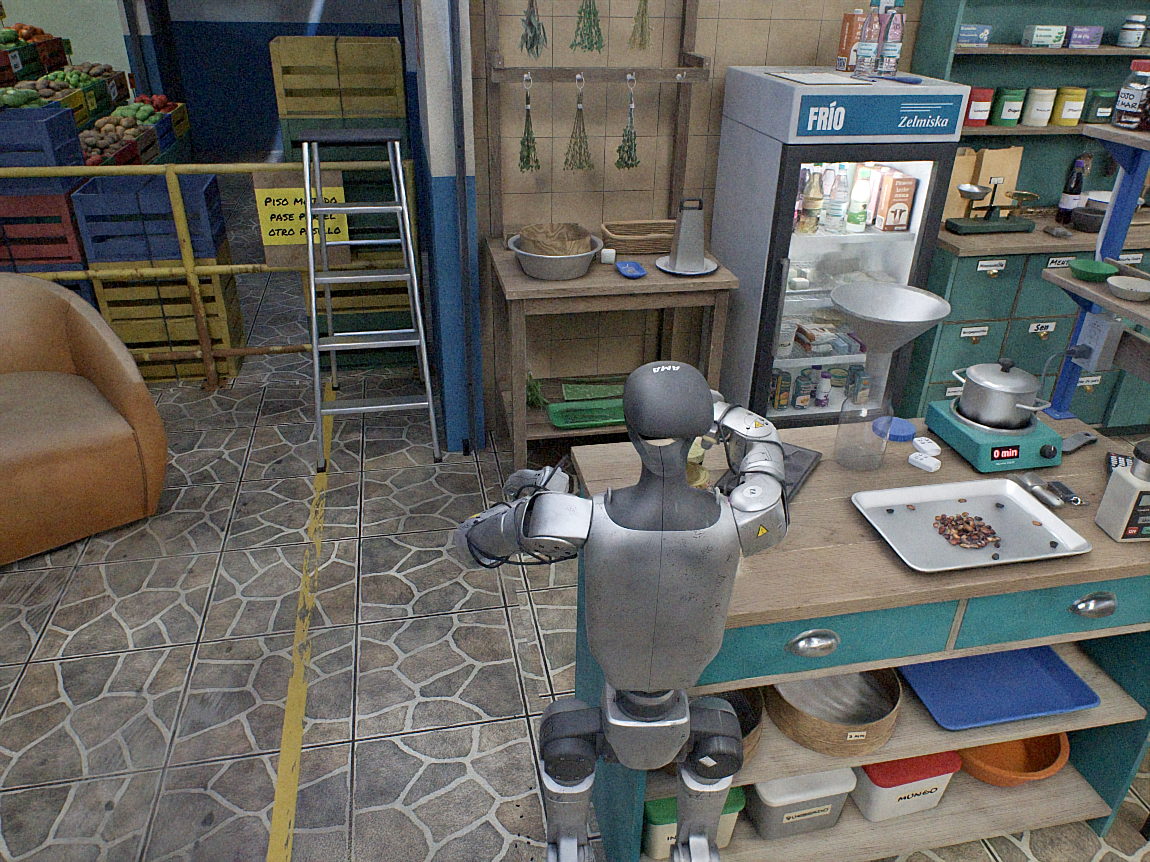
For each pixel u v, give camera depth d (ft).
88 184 12.286
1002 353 11.041
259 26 27.262
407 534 9.819
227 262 13.546
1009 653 6.491
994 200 11.136
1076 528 5.289
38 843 6.314
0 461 8.492
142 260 12.256
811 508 5.417
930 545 5.088
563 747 4.340
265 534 9.755
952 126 9.041
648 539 3.621
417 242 12.646
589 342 11.707
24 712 7.396
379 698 7.630
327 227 12.258
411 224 12.504
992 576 4.847
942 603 4.943
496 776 6.928
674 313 11.763
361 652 8.131
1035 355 11.149
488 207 10.557
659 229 10.675
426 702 7.602
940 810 6.367
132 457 9.356
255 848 6.319
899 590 4.717
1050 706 6.029
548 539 3.704
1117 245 6.051
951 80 10.894
